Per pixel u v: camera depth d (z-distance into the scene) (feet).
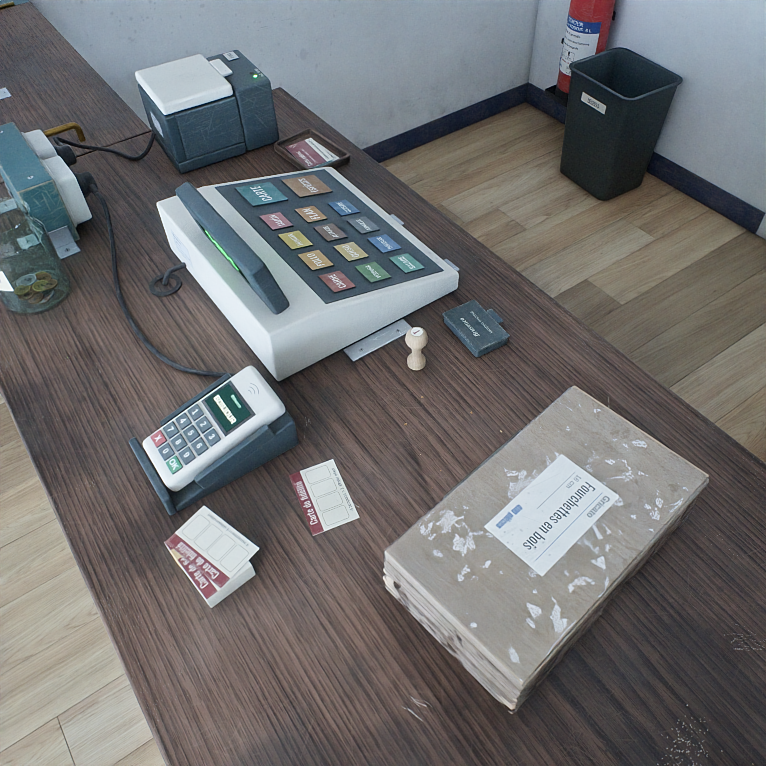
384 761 2.010
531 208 8.559
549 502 2.221
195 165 3.978
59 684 5.040
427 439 2.742
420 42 8.484
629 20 8.202
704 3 7.367
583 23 8.110
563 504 2.215
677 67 7.967
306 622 2.281
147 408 2.885
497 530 2.162
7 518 5.944
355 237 3.272
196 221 3.022
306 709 2.107
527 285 3.305
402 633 2.248
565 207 8.552
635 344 7.040
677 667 2.155
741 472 2.603
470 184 8.926
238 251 2.649
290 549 2.452
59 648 5.209
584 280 7.682
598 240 8.123
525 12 9.166
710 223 8.267
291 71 7.713
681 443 2.695
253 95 3.884
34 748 4.769
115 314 3.257
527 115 9.987
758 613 2.257
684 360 6.882
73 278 3.433
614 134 7.891
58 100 4.607
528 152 9.366
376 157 9.204
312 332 2.860
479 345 2.988
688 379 6.726
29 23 5.419
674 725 2.049
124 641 2.258
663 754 2.001
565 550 2.112
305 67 7.783
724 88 7.617
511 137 9.620
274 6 7.139
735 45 7.299
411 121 9.194
